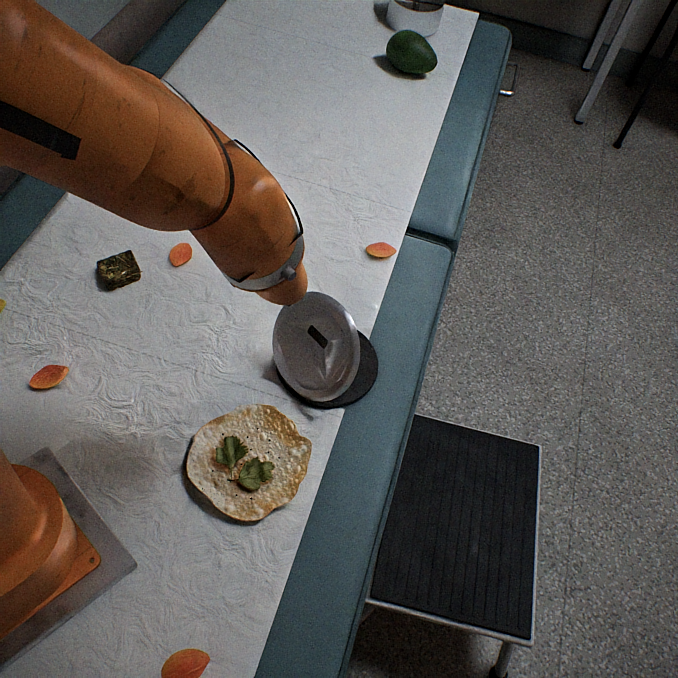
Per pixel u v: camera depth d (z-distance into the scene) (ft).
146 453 2.500
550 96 8.380
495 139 7.725
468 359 5.825
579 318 6.256
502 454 4.447
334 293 3.063
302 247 1.883
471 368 5.772
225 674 2.099
